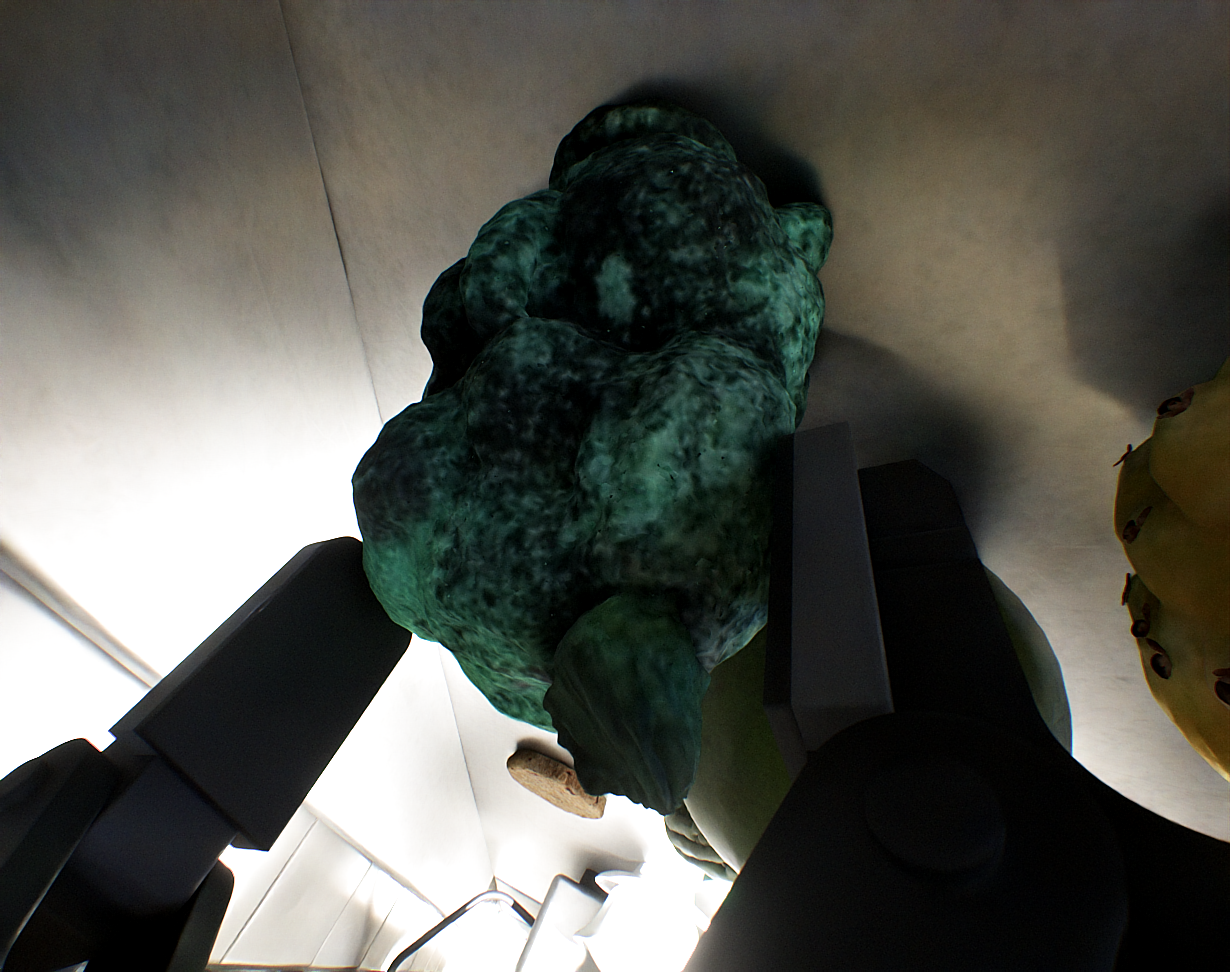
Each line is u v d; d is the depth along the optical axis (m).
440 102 0.109
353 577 0.091
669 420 0.061
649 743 0.054
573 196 0.080
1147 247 0.080
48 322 0.093
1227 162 0.072
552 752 0.368
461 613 0.069
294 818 0.292
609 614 0.056
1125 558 0.113
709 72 0.088
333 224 0.139
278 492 0.157
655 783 0.053
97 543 0.115
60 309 0.094
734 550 0.061
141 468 0.118
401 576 0.078
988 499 0.117
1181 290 0.082
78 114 0.087
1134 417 0.096
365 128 0.119
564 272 0.081
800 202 0.092
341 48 0.110
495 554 0.066
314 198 0.131
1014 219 0.085
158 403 0.116
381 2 0.101
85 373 0.101
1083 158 0.077
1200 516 0.065
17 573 0.109
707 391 0.063
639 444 0.060
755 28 0.082
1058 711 0.095
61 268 0.092
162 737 0.065
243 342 0.128
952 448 0.113
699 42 0.086
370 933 0.513
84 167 0.090
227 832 0.070
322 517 0.179
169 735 0.066
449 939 1.012
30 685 0.138
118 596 0.124
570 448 0.069
